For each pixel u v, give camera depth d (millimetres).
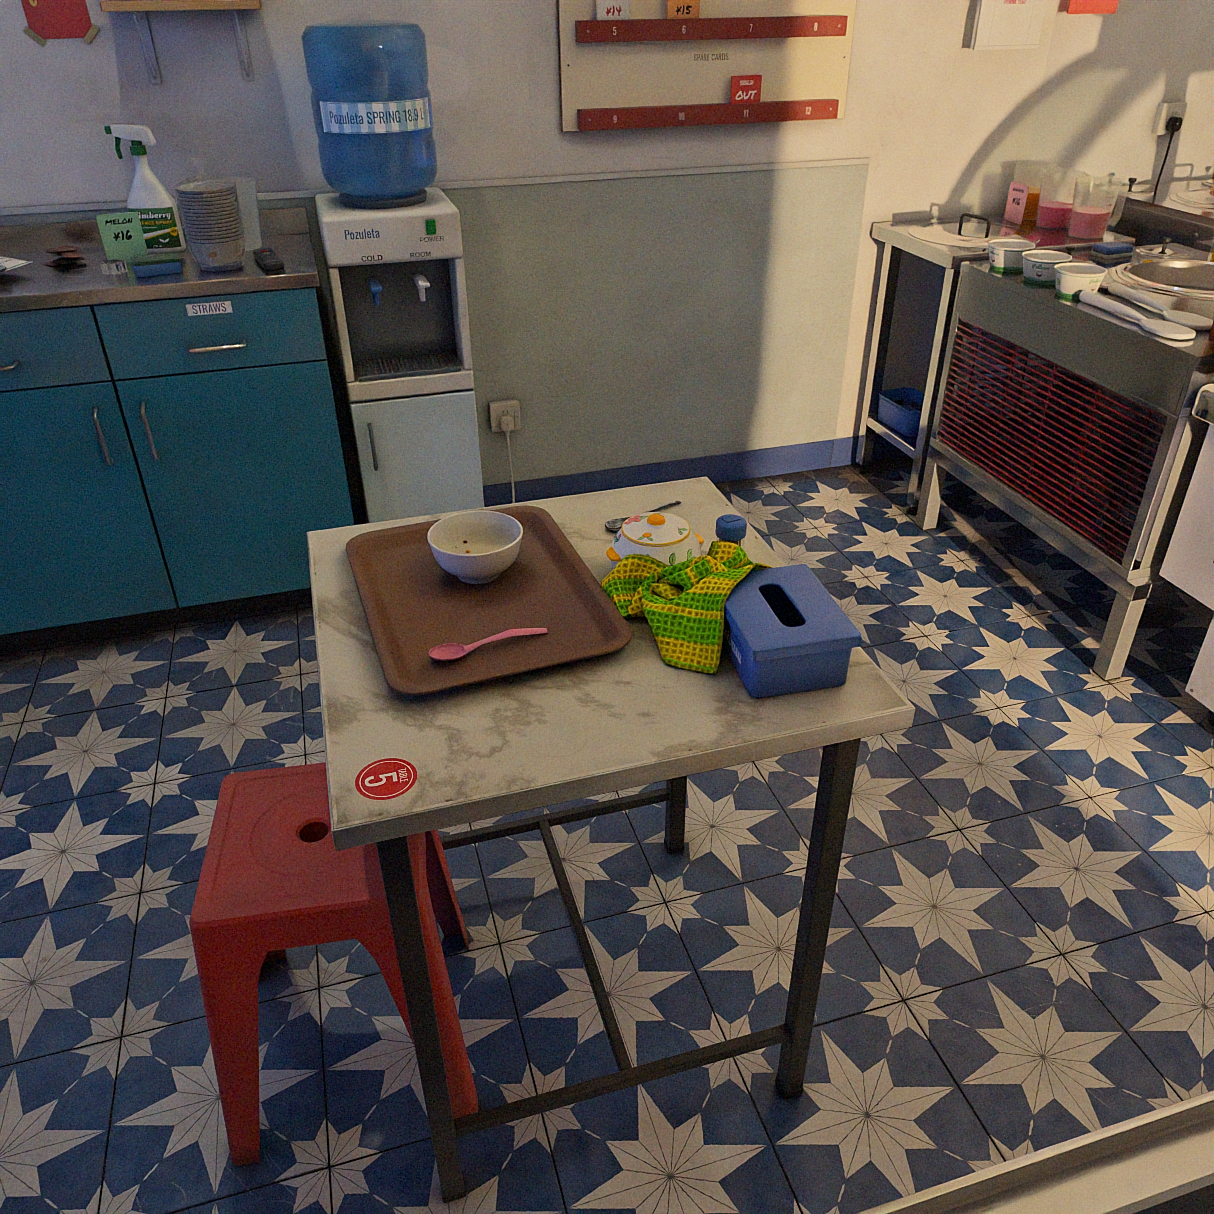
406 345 2489
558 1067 1490
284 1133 1407
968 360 2597
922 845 1864
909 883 1787
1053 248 2629
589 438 2994
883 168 2828
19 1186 1348
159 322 2090
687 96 2561
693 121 2563
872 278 2997
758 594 1096
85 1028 1551
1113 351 2106
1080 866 1818
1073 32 2785
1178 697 2240
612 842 1877
